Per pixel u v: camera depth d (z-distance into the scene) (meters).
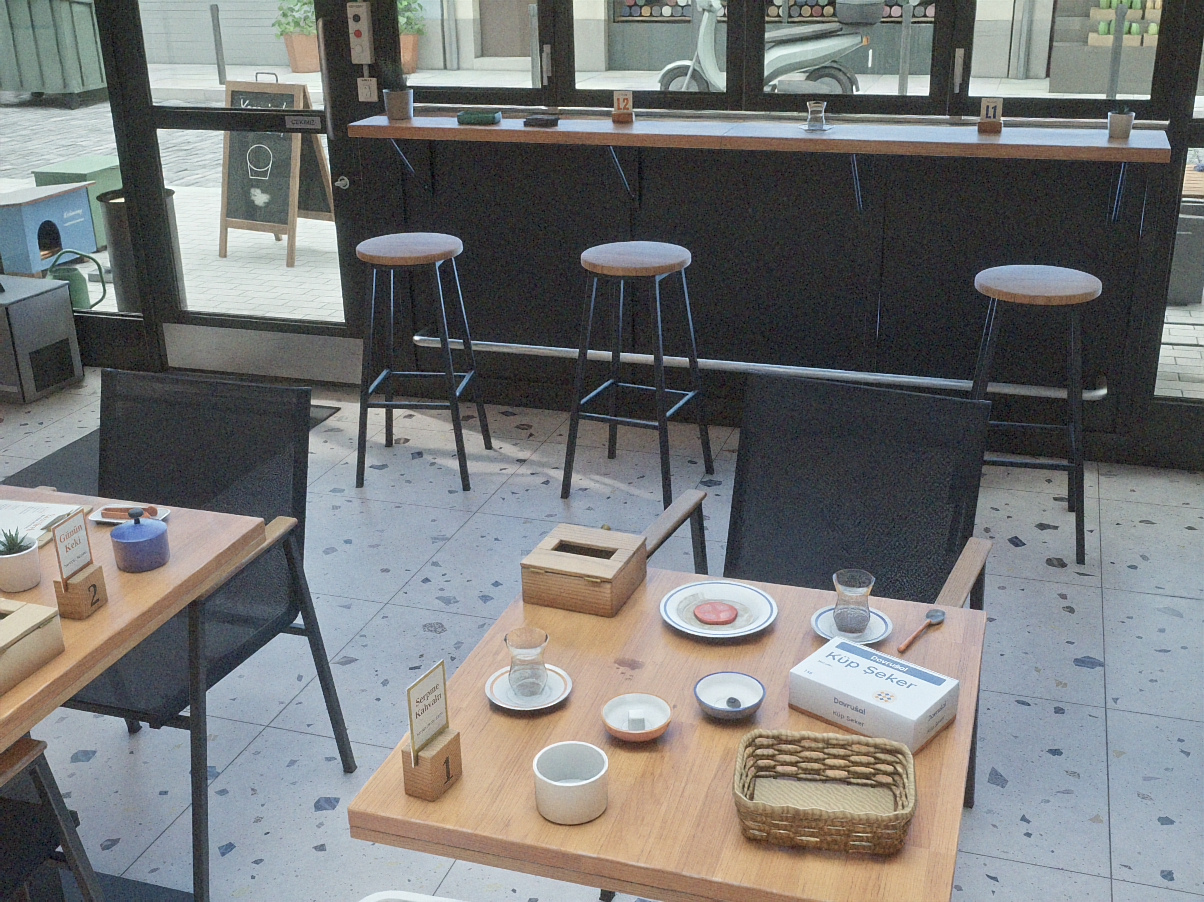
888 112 4.182
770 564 2.684
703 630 1.893
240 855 2.639
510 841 1.506
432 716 1.574
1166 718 3.008
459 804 1.565
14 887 1.920
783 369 4.408
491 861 1.526
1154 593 3.545
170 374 5.397
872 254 4.355
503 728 1.708
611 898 2.496
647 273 3.857
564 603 1.986
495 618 3.495
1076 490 3.657
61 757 2.960
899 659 1.736
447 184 4.751
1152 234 4.070
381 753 2.947
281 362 5.229
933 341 4.414
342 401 5.066
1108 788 2.777
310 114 4.808
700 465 4.416
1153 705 3.057
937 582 2.541
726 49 4.277
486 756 1.652
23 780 2.246
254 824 2.728
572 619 1.964
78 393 5.216
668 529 2.458
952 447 2.512
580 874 1.492
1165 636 3.339
